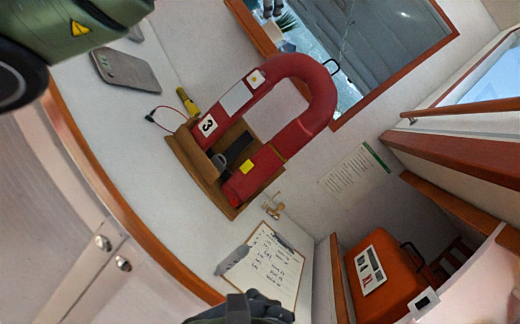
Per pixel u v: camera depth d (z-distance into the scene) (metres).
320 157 0.775
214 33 0.602
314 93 0.538
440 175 0.513
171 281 0.177
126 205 0.156
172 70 0.531
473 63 0.871
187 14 0.542
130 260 0.146
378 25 1.660
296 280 0.443
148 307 0.147
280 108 0.719
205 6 0.571
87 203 0.120
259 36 0.549
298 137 0.516
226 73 0.636
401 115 0.747
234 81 0.651
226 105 0.444
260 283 0.328
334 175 0.793
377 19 1.532
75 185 0.112
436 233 0.969
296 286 0.420
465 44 0.990
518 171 0.197
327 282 0.504
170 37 0.523
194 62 0.581
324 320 0.360
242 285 0.281
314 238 0.770
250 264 0.352
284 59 0.498
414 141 0.520
